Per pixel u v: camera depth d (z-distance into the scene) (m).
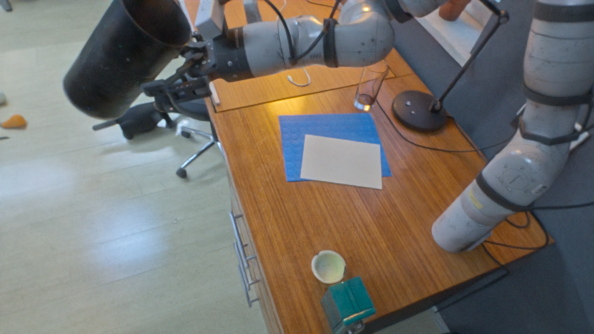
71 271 1.412
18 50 2.158
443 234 0.762
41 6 2.447
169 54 0.452
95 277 1.407
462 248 0.760
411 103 1.029
